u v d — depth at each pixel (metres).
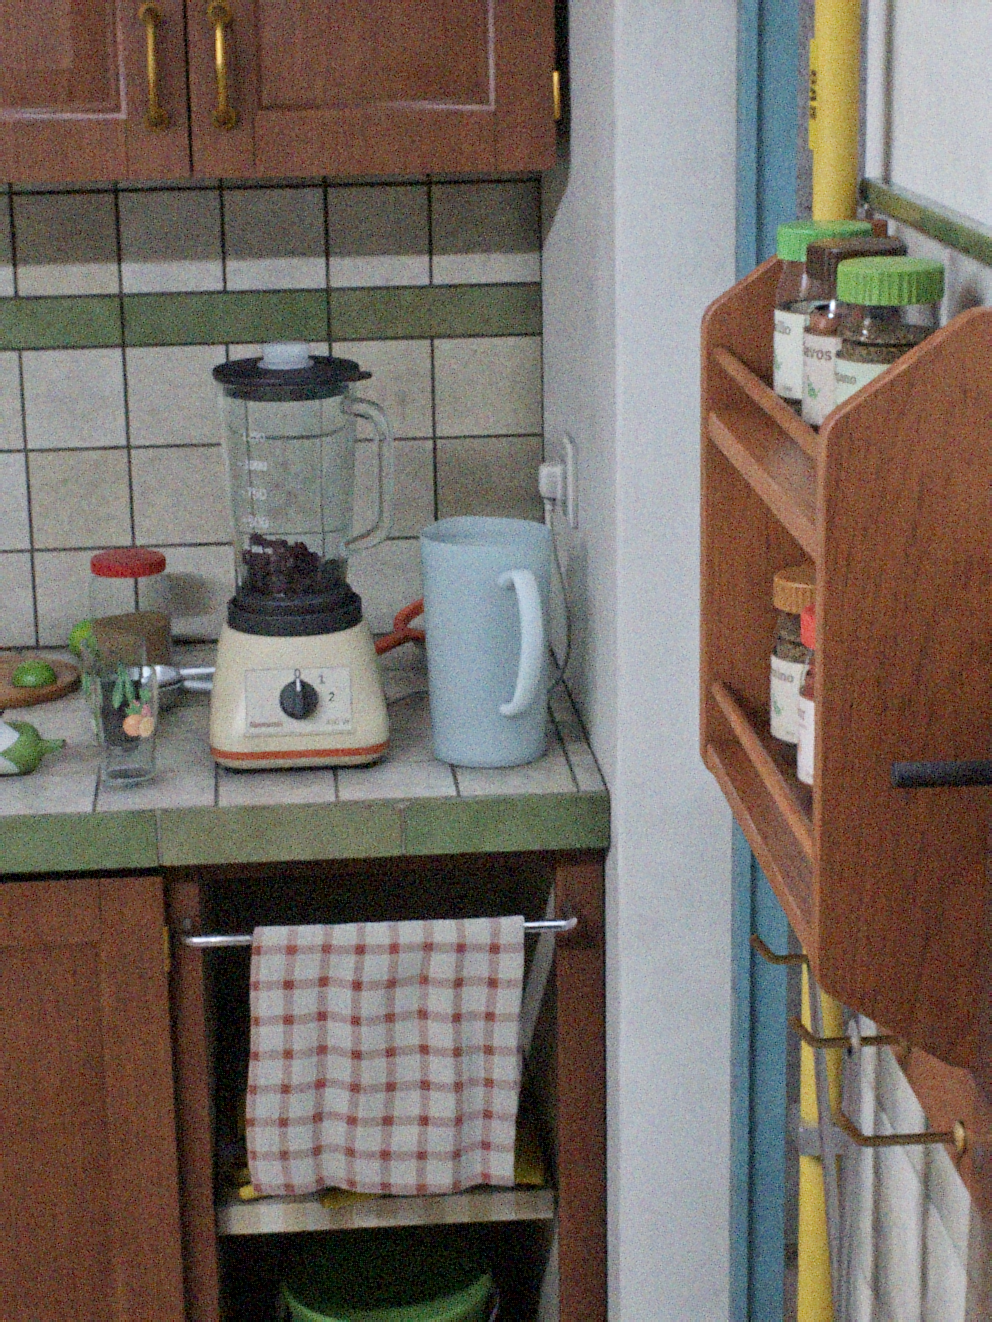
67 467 3.055
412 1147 2.632
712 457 1.318
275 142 2.666
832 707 1.055
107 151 2.655
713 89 2.369
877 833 1.069
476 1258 2.971
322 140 2.669
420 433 3.077
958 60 1.195
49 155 2.652
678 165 2.383
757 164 2.363
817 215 1.322
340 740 2.633
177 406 3.047
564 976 2.666
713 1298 2.662
